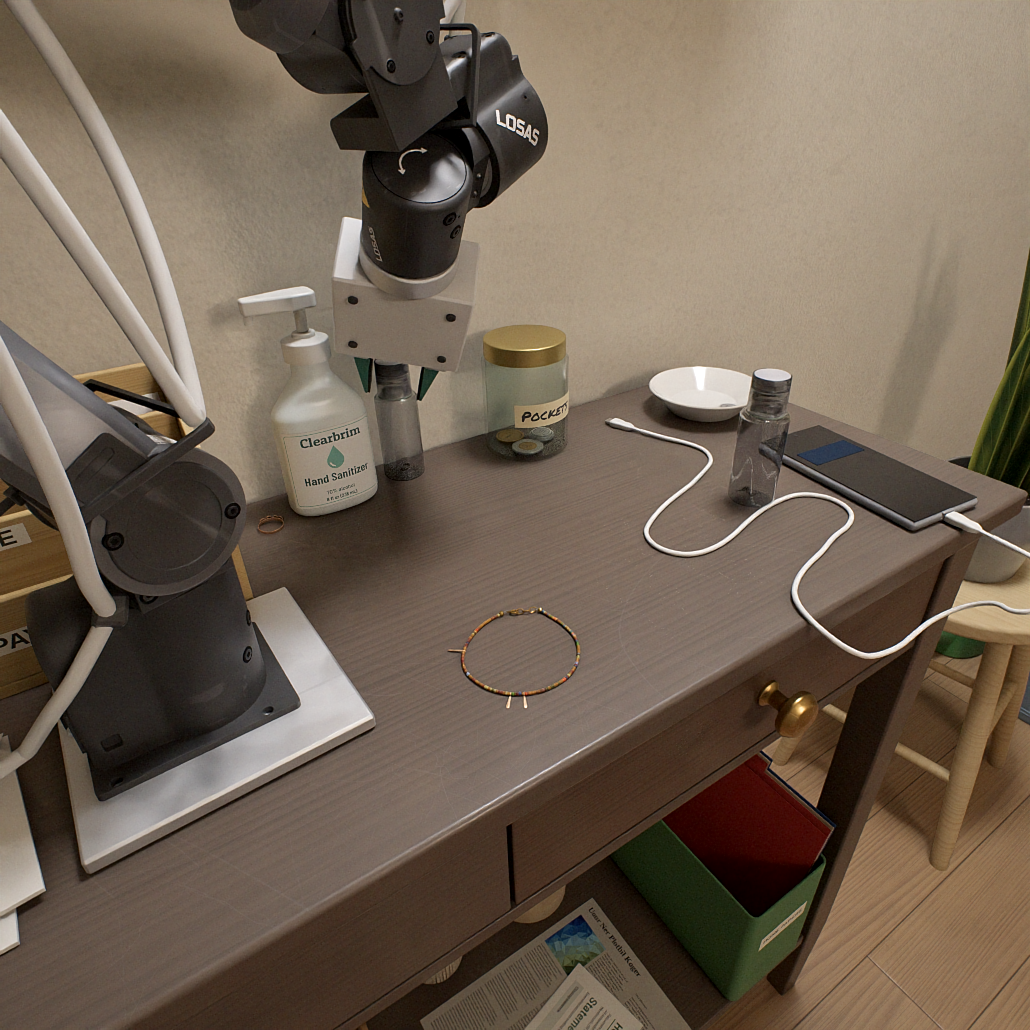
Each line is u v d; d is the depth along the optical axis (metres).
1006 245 1.063
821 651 0.487
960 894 1.052
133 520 0.259
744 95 0.660
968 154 0.904
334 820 0.306
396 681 0.378
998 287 1.107
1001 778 1.223
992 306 1.124
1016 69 0.881
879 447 0.598
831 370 0.947
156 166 0.432
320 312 0.528
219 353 0.501
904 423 1.133
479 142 0.353
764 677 0.454
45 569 0.396
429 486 0.563
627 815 0.431
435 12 0.305
